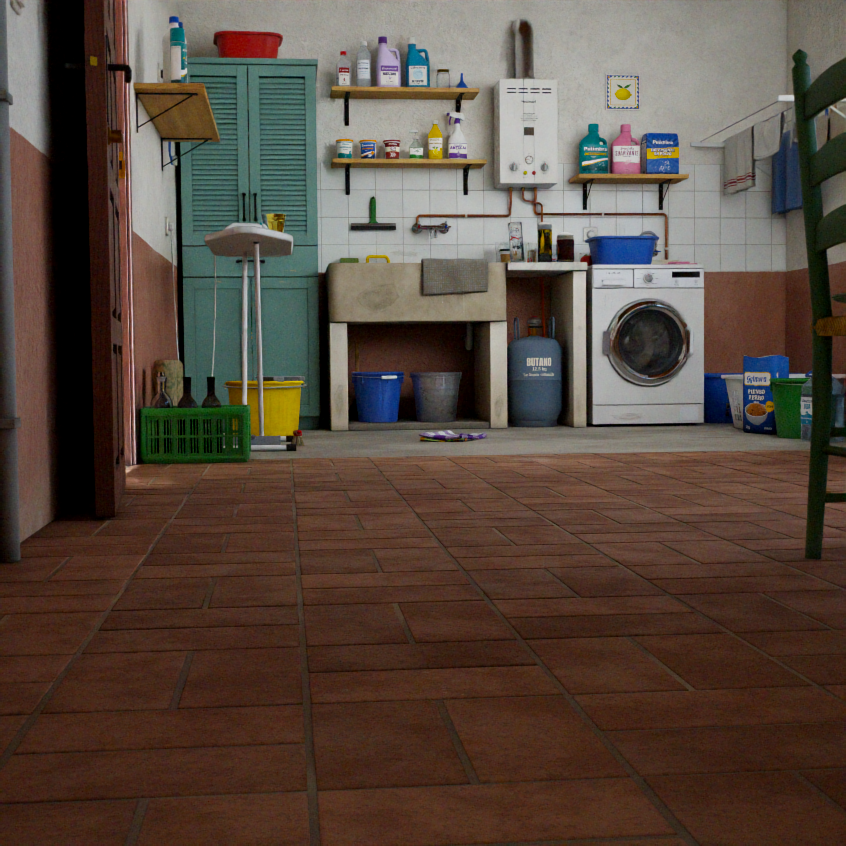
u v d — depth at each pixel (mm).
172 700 1456
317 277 6876
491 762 1215
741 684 1493
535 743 1274
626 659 1622
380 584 2176
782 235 7572
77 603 2032
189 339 6803
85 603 2031
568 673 1553
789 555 2448
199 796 1135
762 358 6152
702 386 6948
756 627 1804
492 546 2601
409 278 6737
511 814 1077
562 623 1844
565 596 2051
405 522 2993
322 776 1180
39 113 2999
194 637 1775
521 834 1031
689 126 7482
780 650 1663
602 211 7454
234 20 7187
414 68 7149
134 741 1293
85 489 3602
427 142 7331
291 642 1737
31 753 1262
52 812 1092
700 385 6947
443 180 7351
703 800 1106
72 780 1174
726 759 1218
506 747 1261
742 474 4113
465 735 1302
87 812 1091
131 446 4681
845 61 2171
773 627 1803
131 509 3306
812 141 2351
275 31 7213
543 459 4784
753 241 7555
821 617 1869
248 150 7211
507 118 7149
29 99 2882
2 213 2411
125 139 4624
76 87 3549
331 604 2009
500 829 1043
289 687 1500
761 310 7581
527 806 1095
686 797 1113
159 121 5596
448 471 4319
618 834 1030
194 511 3248
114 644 1736
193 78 6749
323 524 2970
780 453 4966
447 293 6753
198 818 1075
